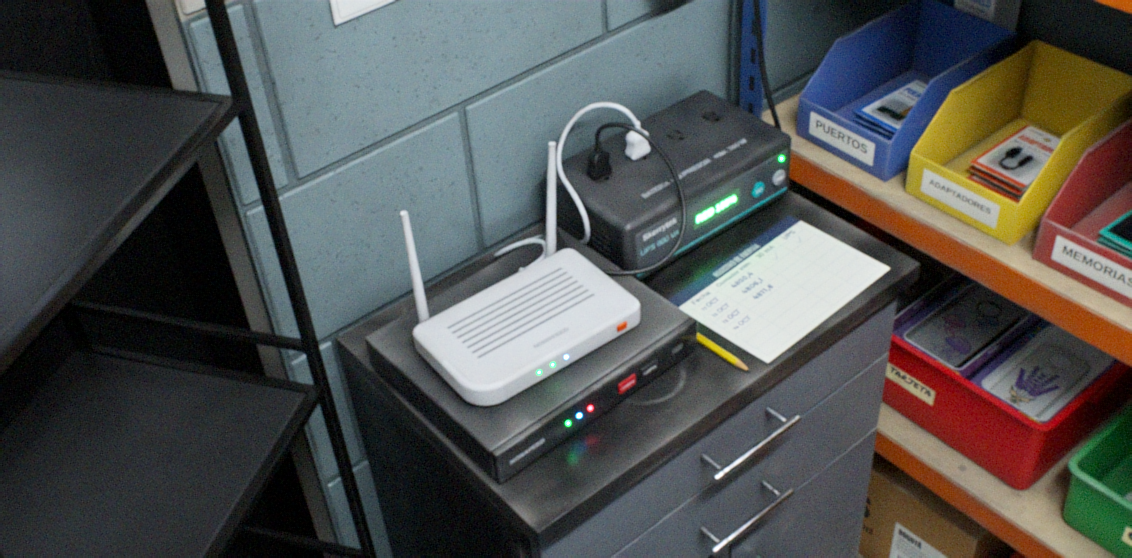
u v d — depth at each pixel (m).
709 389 1.177
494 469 1.089
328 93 1.120
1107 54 1.523
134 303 1.428
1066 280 1.234
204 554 1.031
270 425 1.140
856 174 1.401
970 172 1.381
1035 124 1.445
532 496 1.090
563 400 1.118
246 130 0.985
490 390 1.099
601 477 1.101
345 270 1.240
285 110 1.099
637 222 1.246
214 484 1.088
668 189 1.281
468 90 1.232
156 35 1.072
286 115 1.102
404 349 1.187
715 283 1.297
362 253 1.244
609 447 1.128
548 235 1.229
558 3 1.255
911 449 1.537
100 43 1.247
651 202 1.266
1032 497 1.465
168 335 1.482
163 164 0.894
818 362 1.287
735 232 1.363
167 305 1.460
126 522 1.060
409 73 1.171
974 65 1.383
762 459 1.311
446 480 1.198
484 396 1.102
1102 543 1.395
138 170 0.888
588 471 1.107
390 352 1.185
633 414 1.158
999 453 1.462
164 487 1.089
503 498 1.090
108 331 1.423
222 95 0.964
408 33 1.147
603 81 1.356
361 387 1.285
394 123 1.189
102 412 1.169
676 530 1.260
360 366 1.252
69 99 0.976
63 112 0.960
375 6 1.103
